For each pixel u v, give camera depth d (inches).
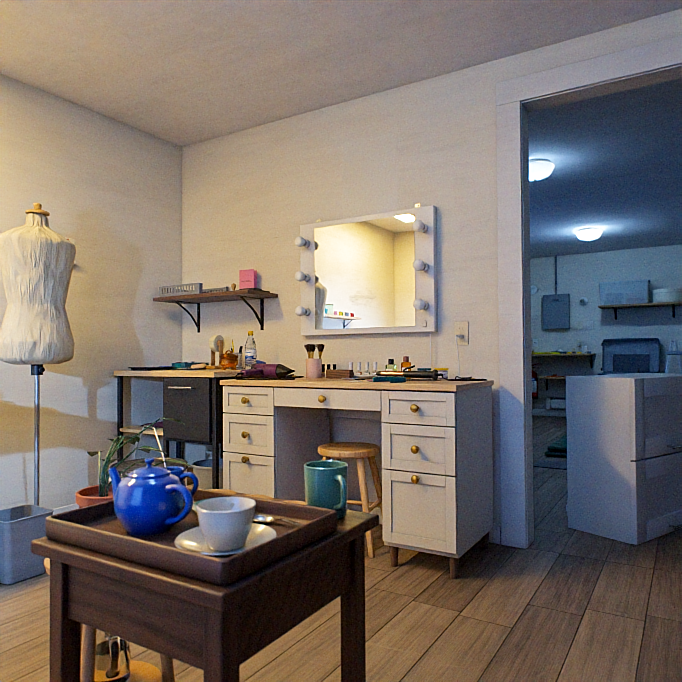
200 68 108.09
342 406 96.92
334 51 102.39
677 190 191.43
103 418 127.43
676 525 111.06
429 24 94.23
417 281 111.53
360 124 120.72
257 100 121.79
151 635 32.24
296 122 129.46
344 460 121.75
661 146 150.59
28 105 114.02
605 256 304.54
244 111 127.22
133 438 52.03
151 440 138.66
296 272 122.35
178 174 147.39
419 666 63.30
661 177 177.15
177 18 92.06
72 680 36.55
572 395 113.08
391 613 76.33
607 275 303.92
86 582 35.35
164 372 120.30
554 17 92.52
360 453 100.31
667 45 90.72
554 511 125.21
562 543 104.03
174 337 145.37
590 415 109.95
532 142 147.09
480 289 106.77
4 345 96.95
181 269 147.74
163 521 36.51
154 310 140.07
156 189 141.19
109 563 32.47
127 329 133.25
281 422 106.48
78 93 117.97
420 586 85.17
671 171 171.37
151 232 139.66
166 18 92.04
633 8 90.26
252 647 31.50
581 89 98.21
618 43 95.06
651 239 273.52
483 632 70.93
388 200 117.04
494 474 104.97
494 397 105.15
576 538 106.79
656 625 72.43
